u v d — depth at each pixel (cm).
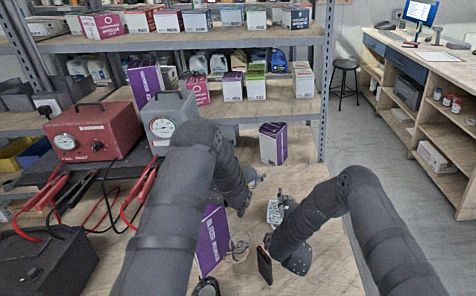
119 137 87.5
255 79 122.0
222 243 79.8
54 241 71.2
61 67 245.9
